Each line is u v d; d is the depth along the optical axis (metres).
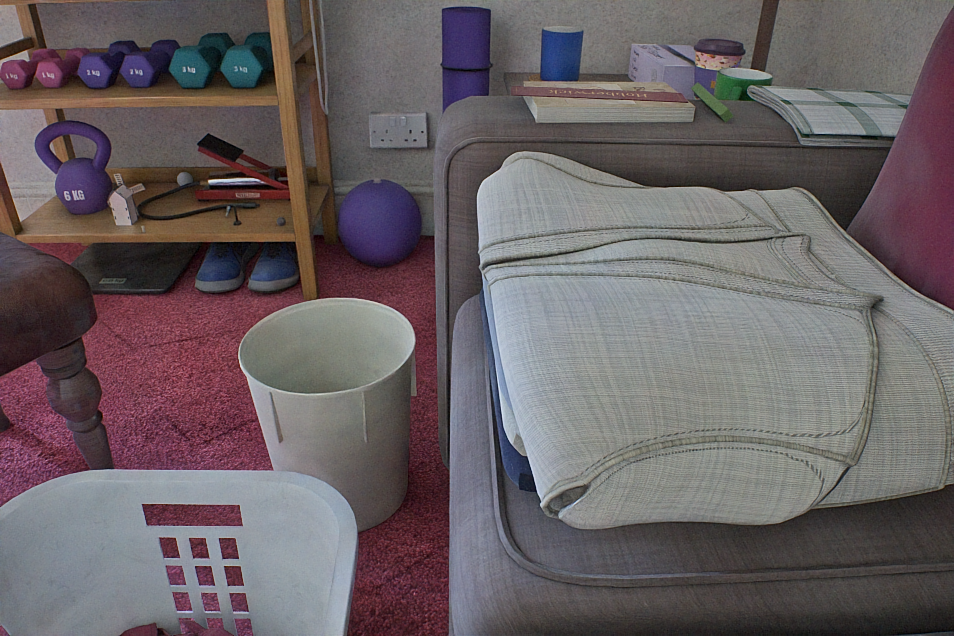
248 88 1.404
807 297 0.500
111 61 1.402
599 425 0.381
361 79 1.691
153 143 1.756
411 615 0.896
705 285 0.497
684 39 1.661
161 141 1.755
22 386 1.295
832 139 0.741
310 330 1.055
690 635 0.437
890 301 0.517
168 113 1.718
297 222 1.492
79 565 0.745
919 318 0.483
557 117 0.747
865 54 1.455
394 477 1.005
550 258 0.559
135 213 1.552
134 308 1.552
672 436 0.388
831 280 0.542
